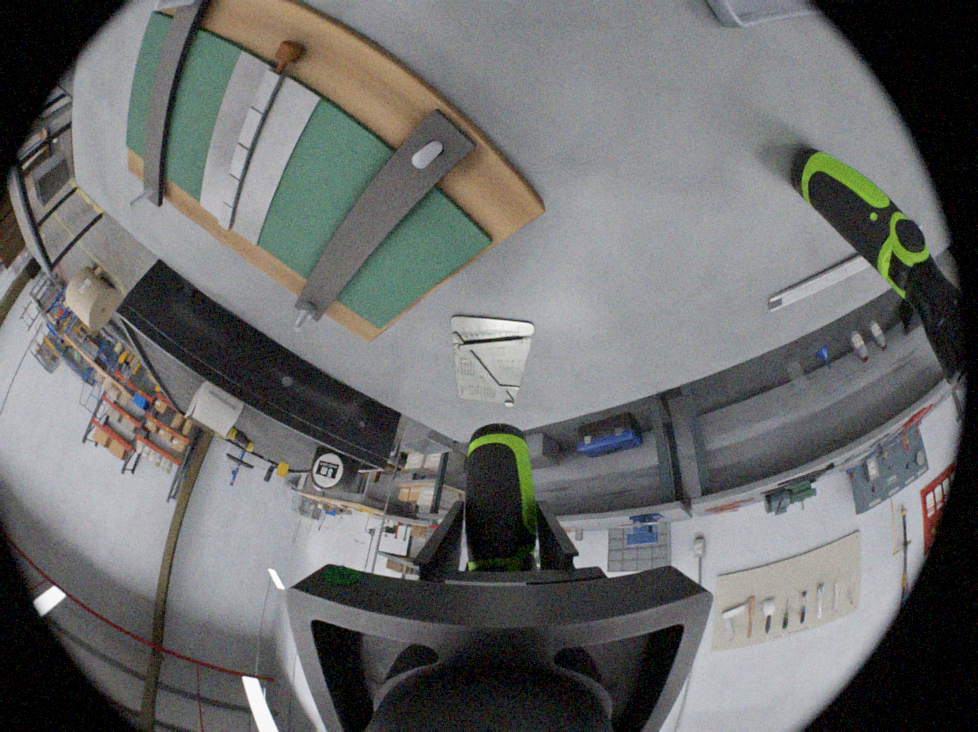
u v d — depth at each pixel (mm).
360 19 62
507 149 118
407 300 186
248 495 5575
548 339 227
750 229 111
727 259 133
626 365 238
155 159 83
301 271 174
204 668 2160
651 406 1318
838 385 798
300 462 620
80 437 2316
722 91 59
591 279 174
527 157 120
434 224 138
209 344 271
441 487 2216
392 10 60
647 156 103
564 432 1956
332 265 160
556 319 208
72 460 1927
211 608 3413
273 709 2263
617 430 1591
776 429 1104
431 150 91
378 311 198
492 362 261
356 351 282
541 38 69
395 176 113
